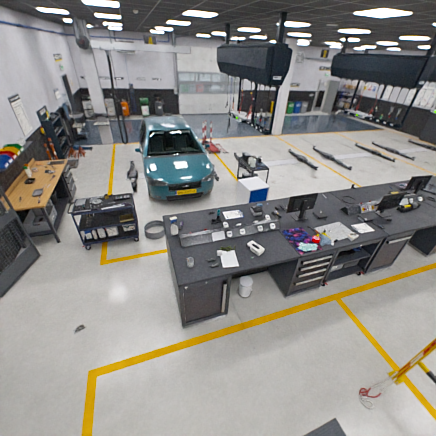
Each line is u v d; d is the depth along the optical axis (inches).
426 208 177.49
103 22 306.64
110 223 171.72
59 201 213.15
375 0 109.80
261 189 191.24
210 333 129.80
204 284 114.54
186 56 496.31
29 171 194.24
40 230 177.39
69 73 404.18
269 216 157.46
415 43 321.76
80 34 277.38
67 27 415.53
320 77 624.38
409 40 286.11
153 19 239.55
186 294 115.01
